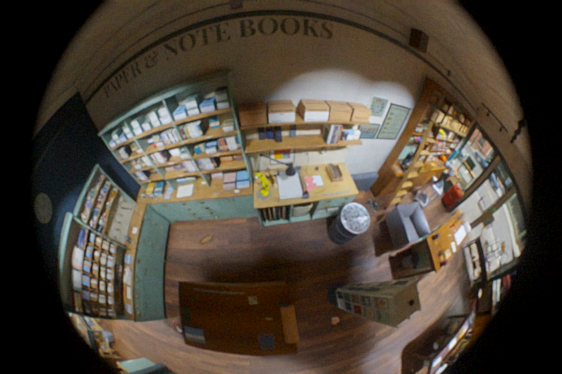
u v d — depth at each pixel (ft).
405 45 2.401
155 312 3.650
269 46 3.040
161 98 2.830
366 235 7.836
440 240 4.218
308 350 3.880
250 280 6.534
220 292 3.832
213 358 3.139
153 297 4.160
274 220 8.334
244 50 3.034
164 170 5.613
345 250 7.401
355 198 9.501
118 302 2.087
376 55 3.103
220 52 2.923
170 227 8.120
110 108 2.639
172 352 2.569
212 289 3.870
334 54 3.293
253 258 7.302
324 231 8.199
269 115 4.206
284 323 2.895
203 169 5.737
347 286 5.121
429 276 5.112
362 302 3.048
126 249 4.148
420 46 1.832
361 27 2.304
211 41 2.557
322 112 4.295
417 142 5.889
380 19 1.872
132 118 3.249
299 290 6.199
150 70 2.517
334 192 6.392
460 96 3.195
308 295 5.999
